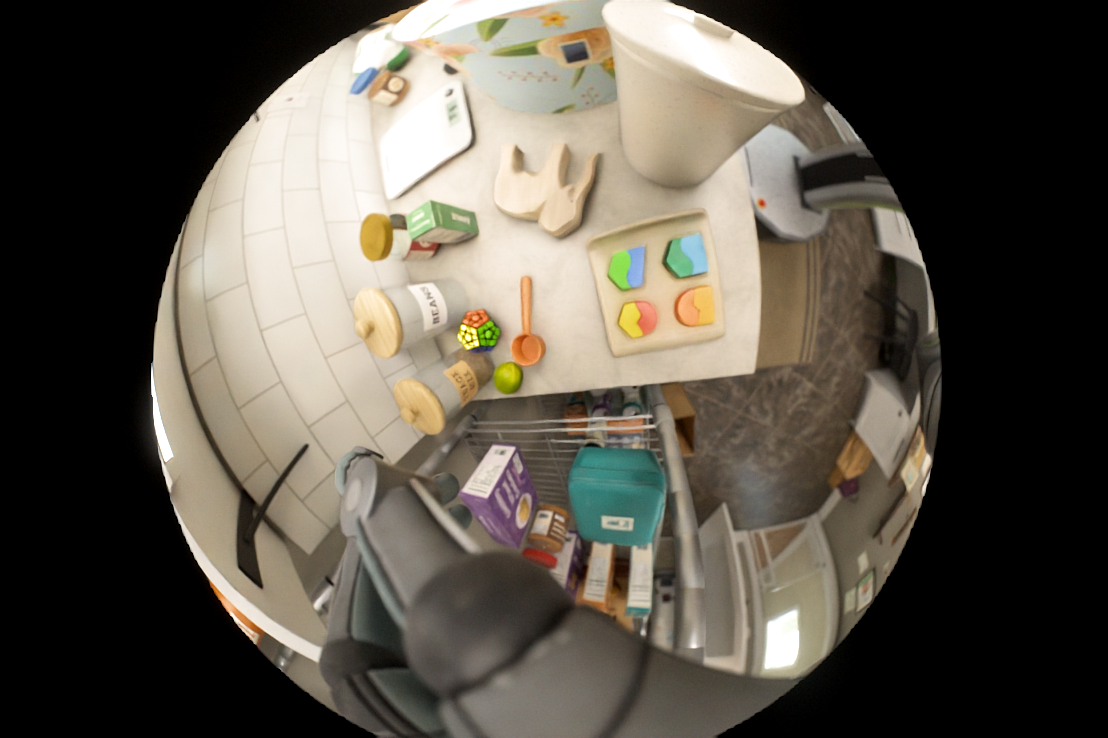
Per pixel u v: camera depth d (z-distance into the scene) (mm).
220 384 89
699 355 299
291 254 172
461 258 339
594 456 334
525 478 440
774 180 406
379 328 242
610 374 362
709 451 1362
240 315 114
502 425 674
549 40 55
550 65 94
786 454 1146
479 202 284
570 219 239
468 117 200
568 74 109
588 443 703
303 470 186
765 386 1024
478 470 373
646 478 271
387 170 265
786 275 721
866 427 585
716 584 1148
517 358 360
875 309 429
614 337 311
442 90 168
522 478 427
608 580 384
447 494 94
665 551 2225
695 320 251
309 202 175
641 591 344
